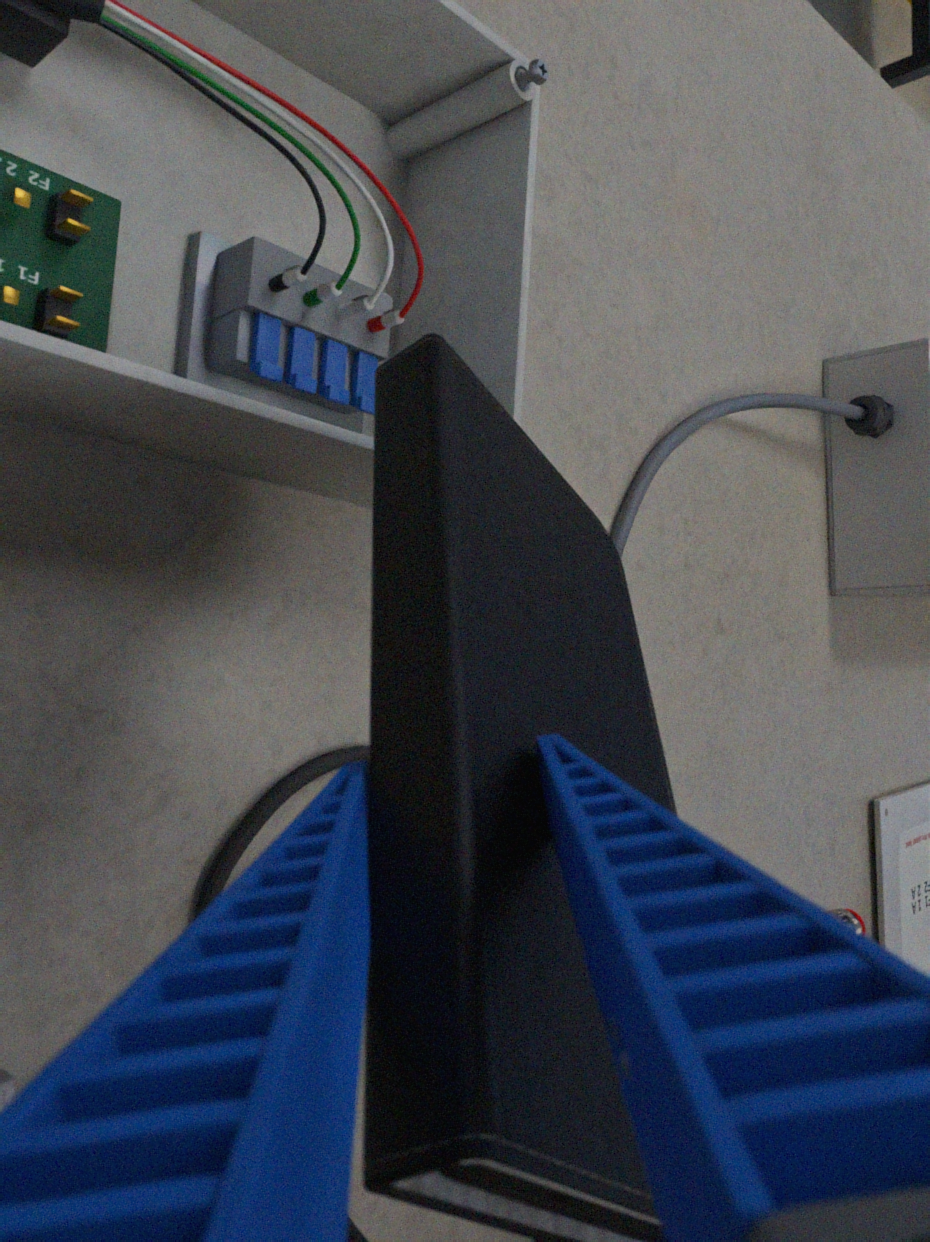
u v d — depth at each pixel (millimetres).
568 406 467
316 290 319
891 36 3107
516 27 451
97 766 302
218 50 336
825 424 653
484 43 340
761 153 607
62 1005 292
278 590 350
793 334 628
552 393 459
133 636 311
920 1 2899
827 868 635
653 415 516
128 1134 76
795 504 622
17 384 254
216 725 331
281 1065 82
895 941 682
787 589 611
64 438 298
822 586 644
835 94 684
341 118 372
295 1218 78
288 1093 81
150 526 317
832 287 670
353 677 372
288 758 350
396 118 386
